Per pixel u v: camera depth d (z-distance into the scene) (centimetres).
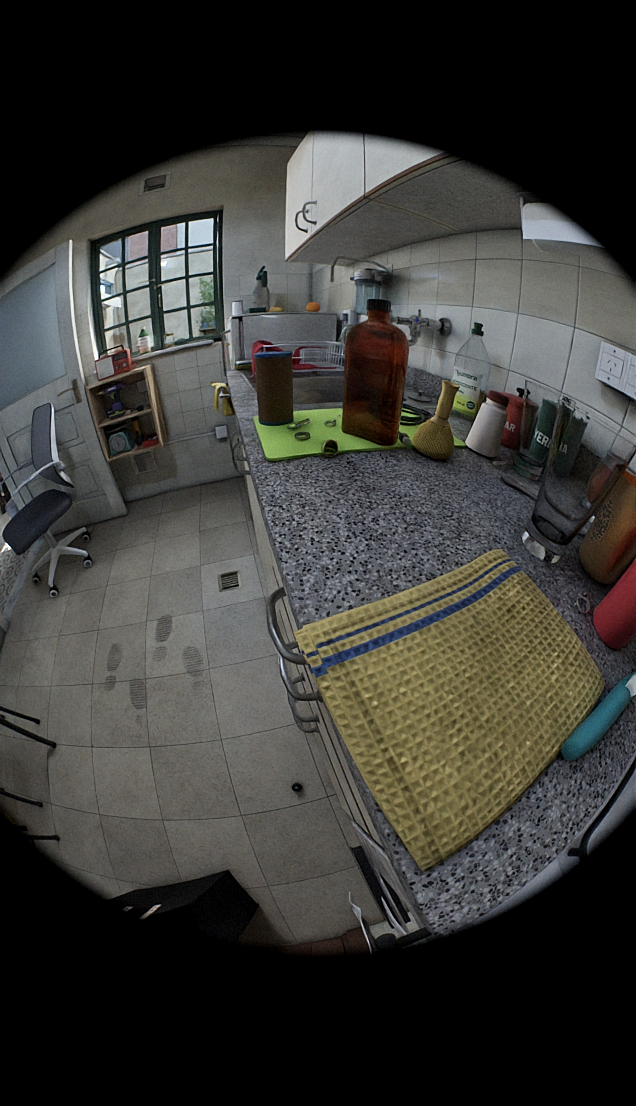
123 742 71.6
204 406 166.3
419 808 8.7
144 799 56.6
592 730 8.1
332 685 14.4
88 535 154.2
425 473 33.6
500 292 36.3
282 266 114.2
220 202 66.9
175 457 182.8
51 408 88.6
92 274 74.1
